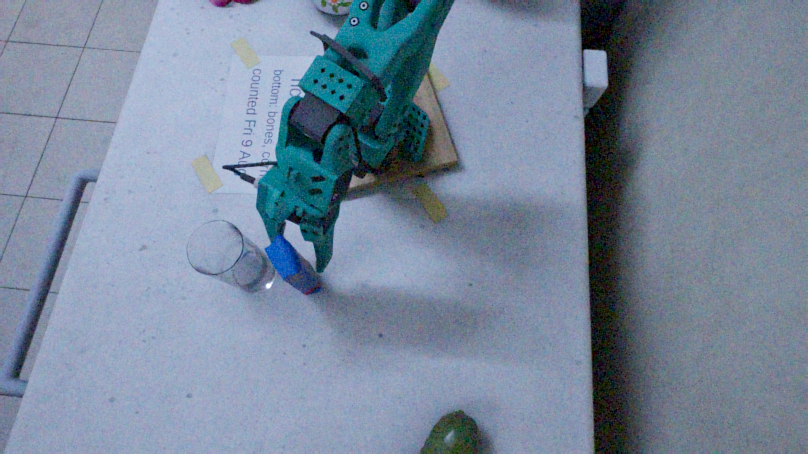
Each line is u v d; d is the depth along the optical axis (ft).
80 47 5.411
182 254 1.668
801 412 1.205
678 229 1.847
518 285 1.621
